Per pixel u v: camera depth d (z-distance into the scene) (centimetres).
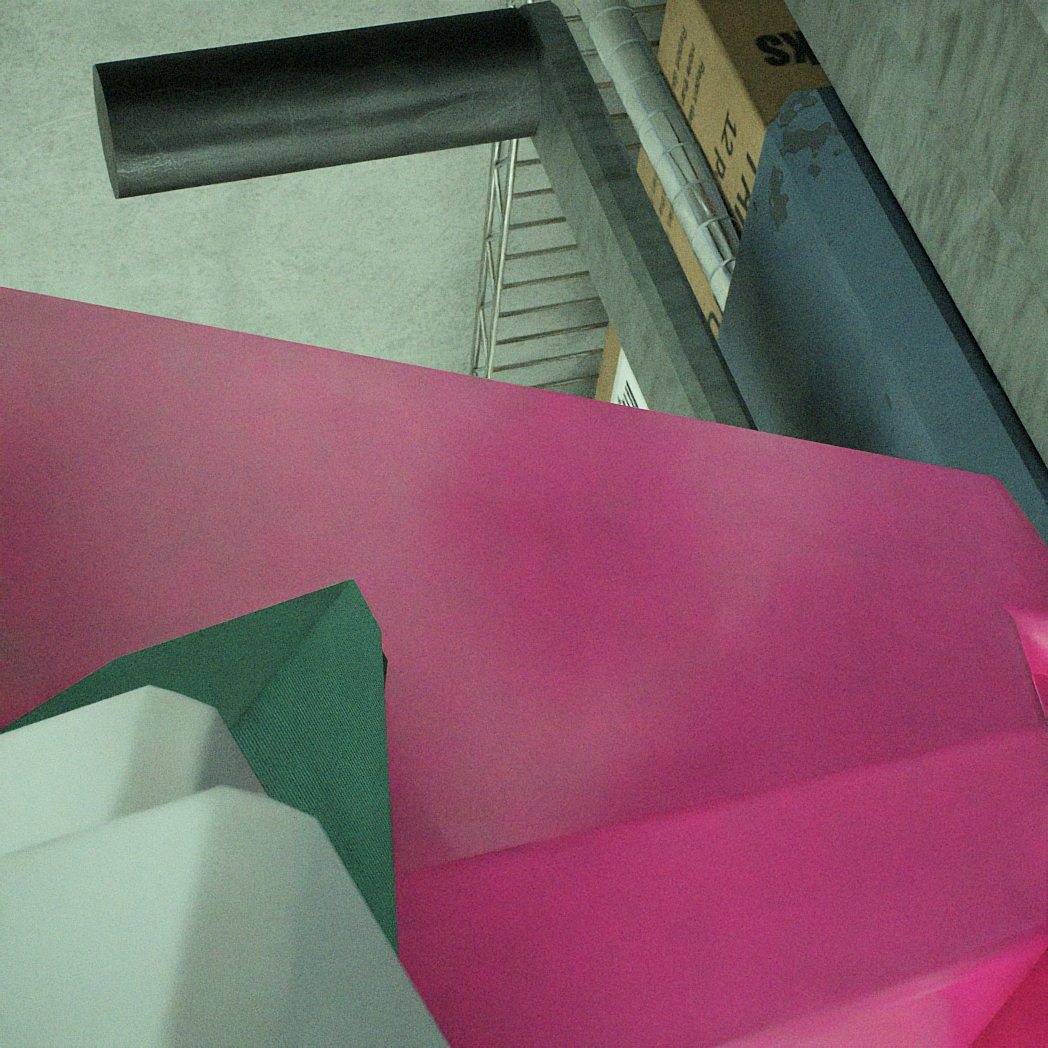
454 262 155.1
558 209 153.9
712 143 117.0
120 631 11.4
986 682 14.6
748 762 12.7
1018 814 13.9
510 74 43.3
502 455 14.4
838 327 36.8
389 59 42.8
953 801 13.6
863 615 14.7
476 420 14.6
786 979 12.0
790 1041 12.0
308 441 13.6
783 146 37.8
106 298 147.3
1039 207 31.3
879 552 15.5
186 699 6.4
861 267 35.9
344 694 9.6
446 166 146.9
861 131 36.7
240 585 12.1
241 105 42.0
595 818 11.7
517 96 43.5
